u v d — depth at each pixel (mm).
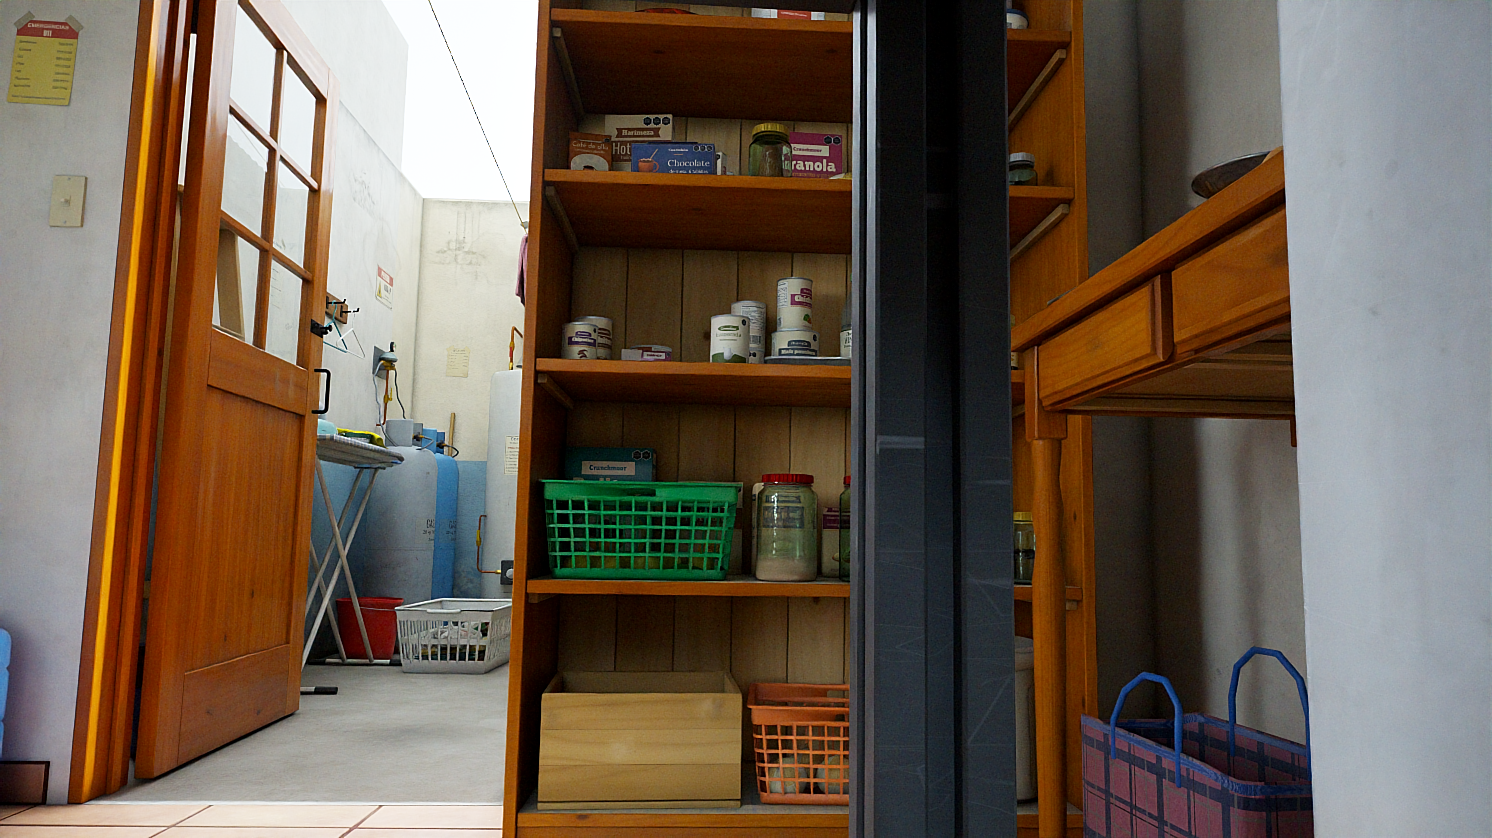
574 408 2030
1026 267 1988
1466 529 315
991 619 325
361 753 2400
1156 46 2121
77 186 2050
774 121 2122
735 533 1959
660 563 1659
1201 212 899
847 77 1916
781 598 2010
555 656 1950
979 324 336
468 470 5292
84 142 2067
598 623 1985
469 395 5338
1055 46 1782
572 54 1842
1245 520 1732
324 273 3029
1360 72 371
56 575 1968
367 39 4512
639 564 1689
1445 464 324
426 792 2052
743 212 1835
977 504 329
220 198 2329
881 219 337
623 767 1608
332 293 4160
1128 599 2078
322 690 3240
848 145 2125
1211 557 1845
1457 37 323
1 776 1913
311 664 3942
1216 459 1834
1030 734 1666
